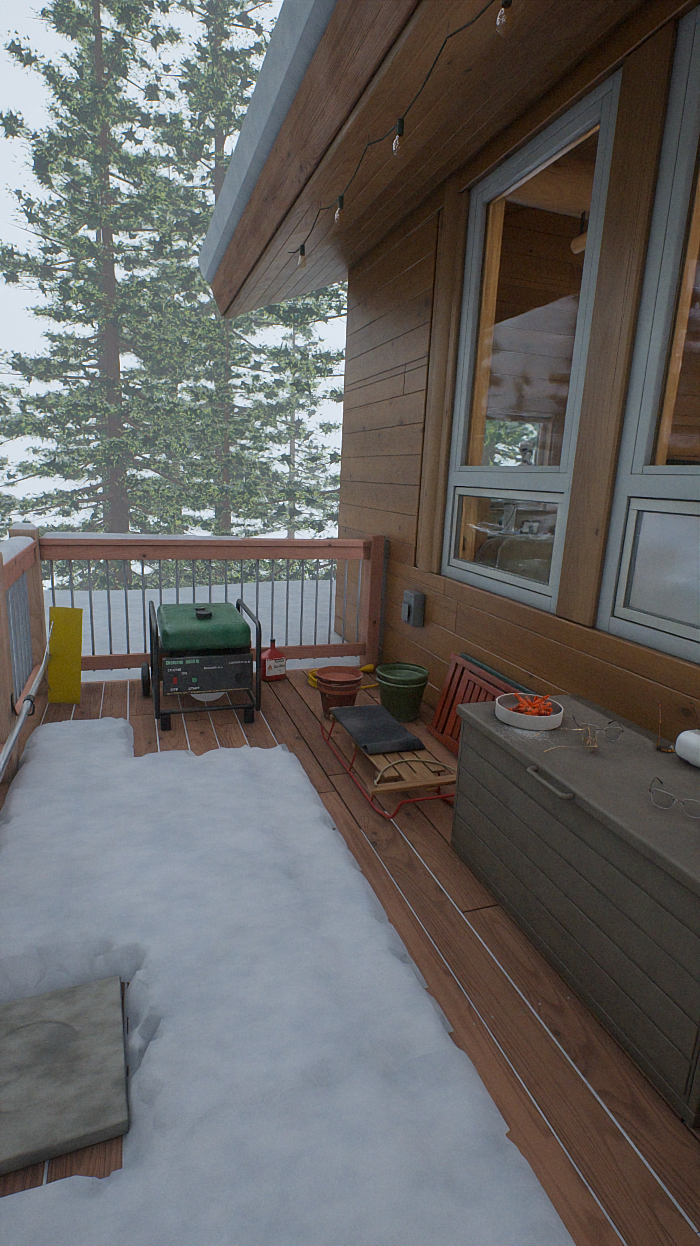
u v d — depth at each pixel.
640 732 2.027
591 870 1.599
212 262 4.484
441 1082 1.376
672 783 1.684
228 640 3.241
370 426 4.526
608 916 1.546
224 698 3.736
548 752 1.844
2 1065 1.365
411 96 2.114
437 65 1.957
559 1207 1.179
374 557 4.253
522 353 5.263
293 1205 1.118
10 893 1.858
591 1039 1.541
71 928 1.718
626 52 2.145
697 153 1.977
